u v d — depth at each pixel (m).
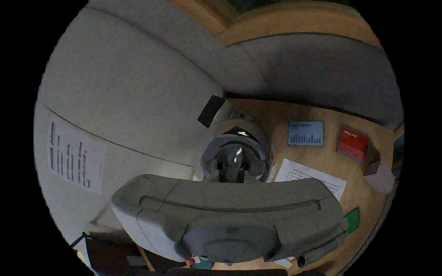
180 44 0.319
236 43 0.256
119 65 0.250
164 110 0.405
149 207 0.072
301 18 0.099
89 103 0.208
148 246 0.053
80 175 0.194
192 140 0.513
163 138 0.424
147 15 0.179
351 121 0.193
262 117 0.404
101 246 0.157
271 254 0.054
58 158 0.113
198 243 0.055
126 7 0.119
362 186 0.120
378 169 0.064
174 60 0.377
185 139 0.489
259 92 0.459
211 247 0.052
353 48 0.070
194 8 0.156
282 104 0.367
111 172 0.296
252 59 0.297
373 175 0.078
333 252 0.085
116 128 0.297
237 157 0.179
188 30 0.246
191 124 0.494
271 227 0.051
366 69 0.074
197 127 0.517
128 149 0.337
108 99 0.257
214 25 0.202
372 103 0.116
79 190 0.183
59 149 0.119
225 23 0.200
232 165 0.161
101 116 0.251
